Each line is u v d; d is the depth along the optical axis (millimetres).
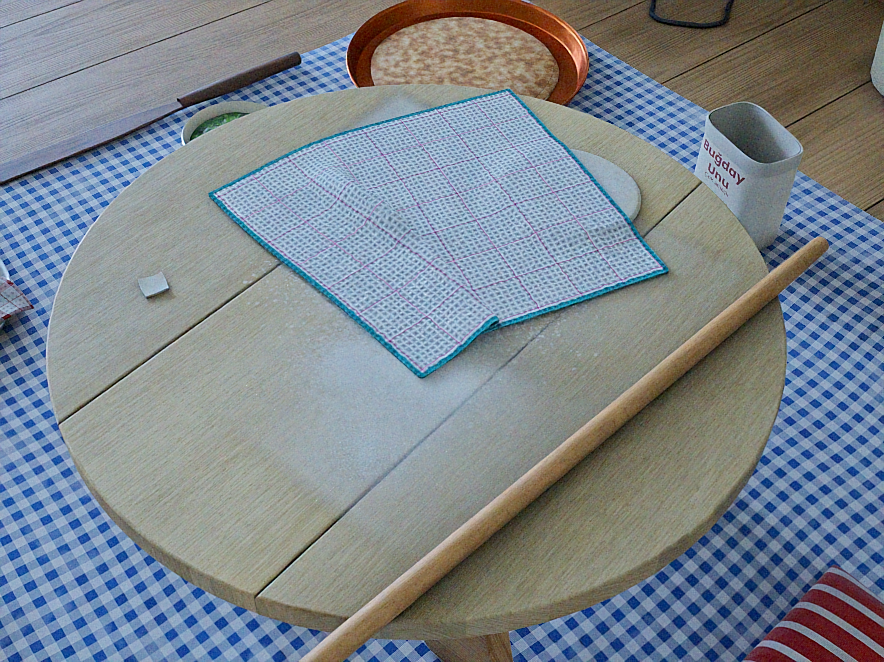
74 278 1064
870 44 1805
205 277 1067
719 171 1402
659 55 1775
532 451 927
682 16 1857
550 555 859
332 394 968
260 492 896
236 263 1081
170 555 856
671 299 1054
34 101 1669
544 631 1076
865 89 1717
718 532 1156
